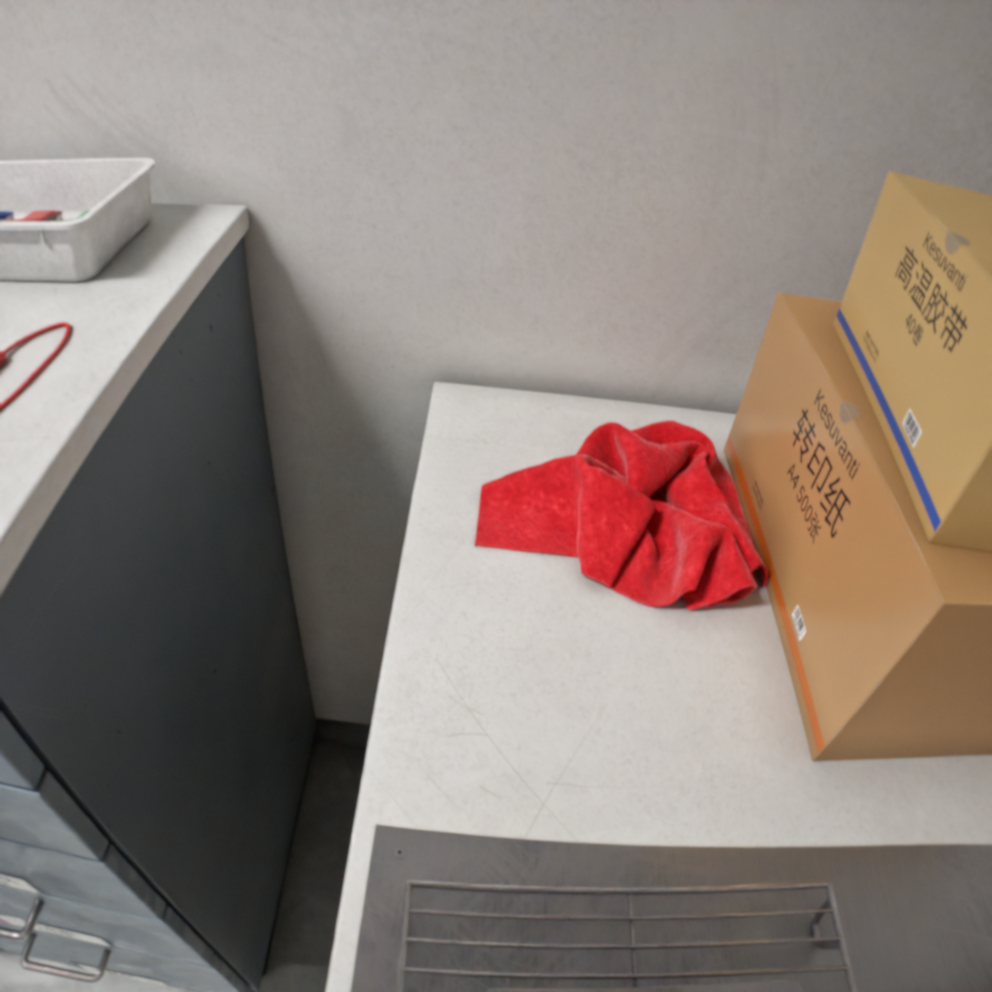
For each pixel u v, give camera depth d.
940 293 0.347
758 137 0.513
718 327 0.630
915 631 0.327
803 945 0.331
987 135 0.483
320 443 0.761
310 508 0.827
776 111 0.497
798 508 0.476
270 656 0.835
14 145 0.554
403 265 0.618
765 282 0.595
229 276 0.580
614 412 0.665
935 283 0.352
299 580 0.917
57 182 0.542
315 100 0.525
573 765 0.412
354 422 0.738
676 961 0.327
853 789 0.400
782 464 0.507
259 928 0.839
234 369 0.622
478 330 0.656
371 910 0.342
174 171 0.569
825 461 0.441
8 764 0.326
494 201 0.572
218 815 0.664
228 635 0.672
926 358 0.358
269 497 0.778
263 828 0.844
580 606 0.500
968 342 0.317
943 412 0.336
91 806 0.406
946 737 0.397
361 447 0.760
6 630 0.317
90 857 0.422
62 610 0.370
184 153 0.558
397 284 0.630
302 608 0.956
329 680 1.073
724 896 0.353
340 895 1.015
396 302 0.643
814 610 0.439
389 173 0.562
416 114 0.528
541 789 0.400
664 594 0.504
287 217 0.594
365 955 0.325
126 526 0.444
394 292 0.636
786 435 0.503
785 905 0.348
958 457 0.317
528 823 0.384
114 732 0.439
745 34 0.462
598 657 0.469
